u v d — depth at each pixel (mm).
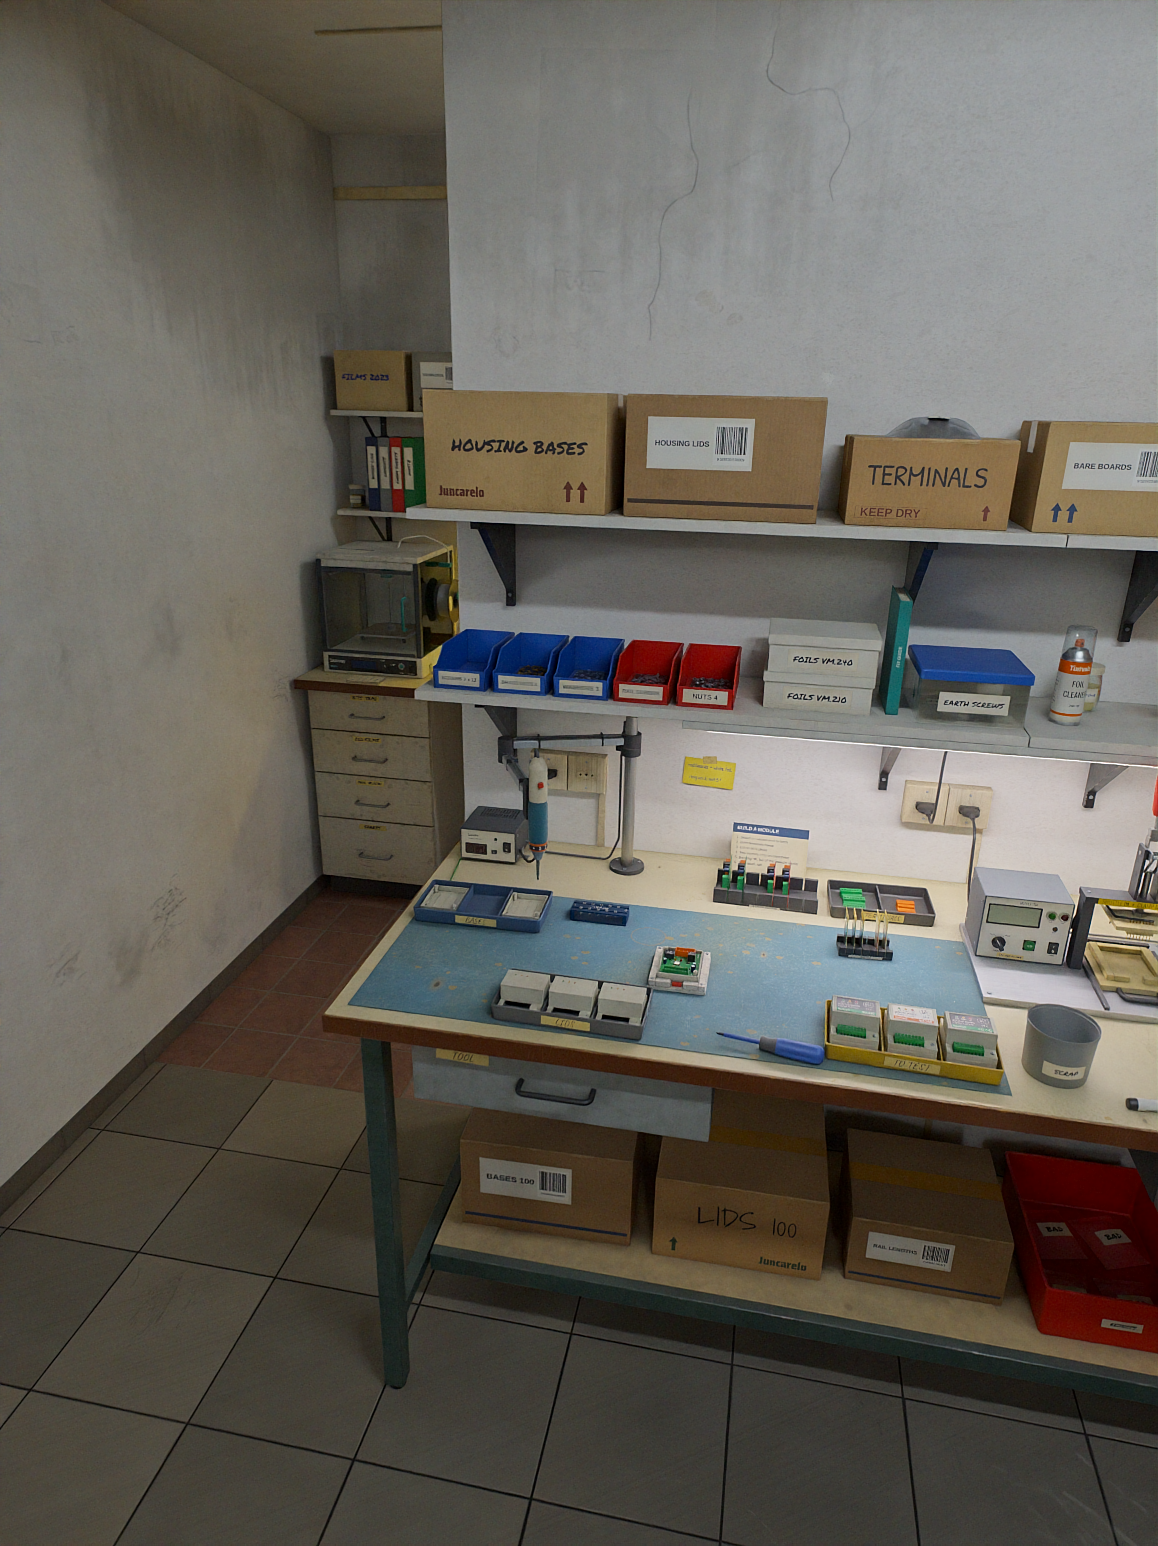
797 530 1650
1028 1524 1749
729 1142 2054
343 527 3824
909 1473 1825
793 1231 1943
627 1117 1587
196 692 2947
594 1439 1870
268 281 3148
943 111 1647
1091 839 2014
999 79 1618
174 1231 2311
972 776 2017
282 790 3524
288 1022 3087
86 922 2554
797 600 1964
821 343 1799
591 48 1713
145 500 2640
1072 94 1607
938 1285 1942
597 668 2033
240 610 3147
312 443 3522
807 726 1762
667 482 1679
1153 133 1604
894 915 1914
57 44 2215
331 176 3497
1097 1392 1812
